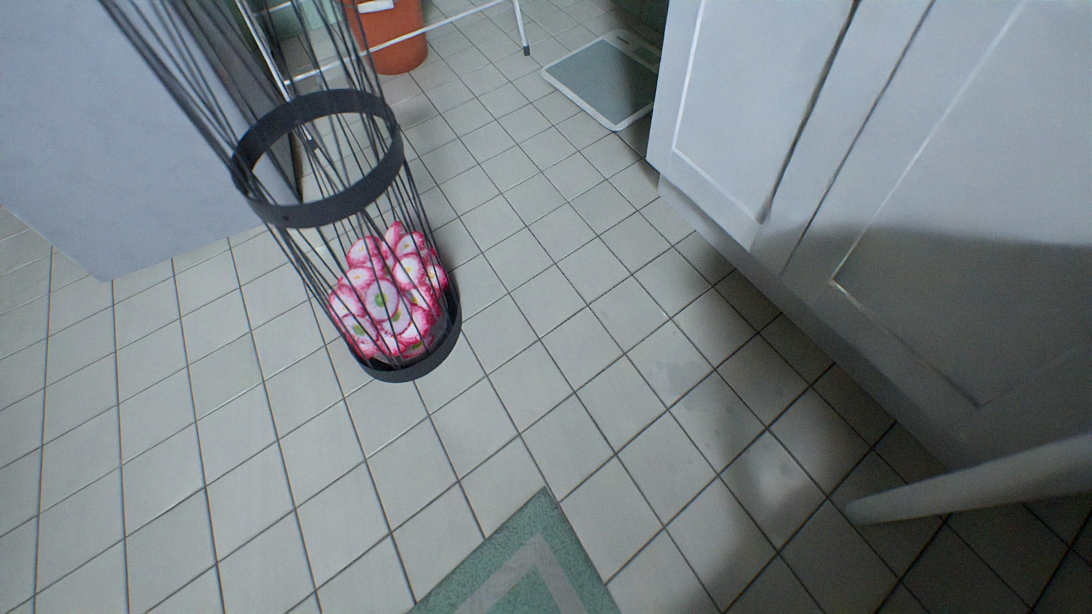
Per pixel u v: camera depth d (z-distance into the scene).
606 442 0.637
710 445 0.629
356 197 0.450
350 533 0.583
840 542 0.559
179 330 0.765
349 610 0.538
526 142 1.007
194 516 0.601
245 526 0.592
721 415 0.652
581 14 1.322
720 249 0.810
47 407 0.695
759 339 0.717
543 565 0.552
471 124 1.050
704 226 0.822
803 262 0.602
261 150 0.516
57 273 0.844
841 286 0.576
